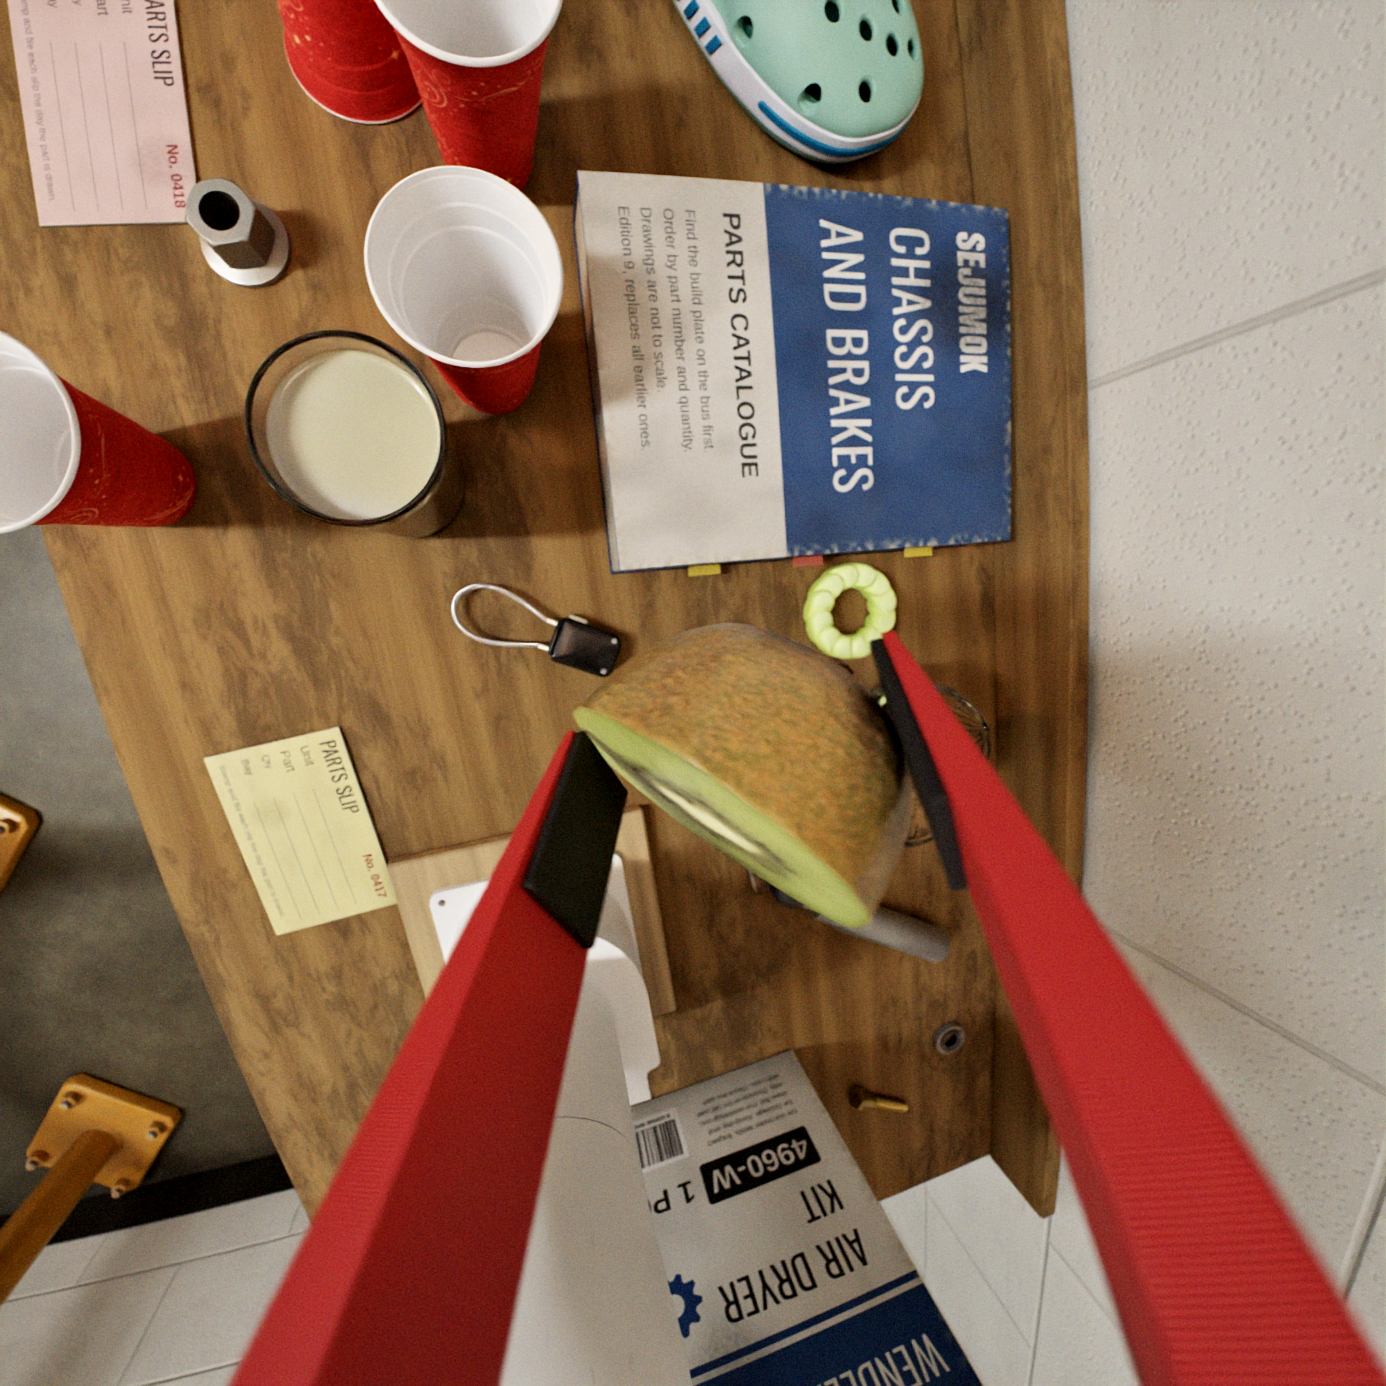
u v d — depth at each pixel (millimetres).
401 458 234
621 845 380
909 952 440
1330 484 242
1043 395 350
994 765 457
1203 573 304
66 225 261
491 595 345
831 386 327
